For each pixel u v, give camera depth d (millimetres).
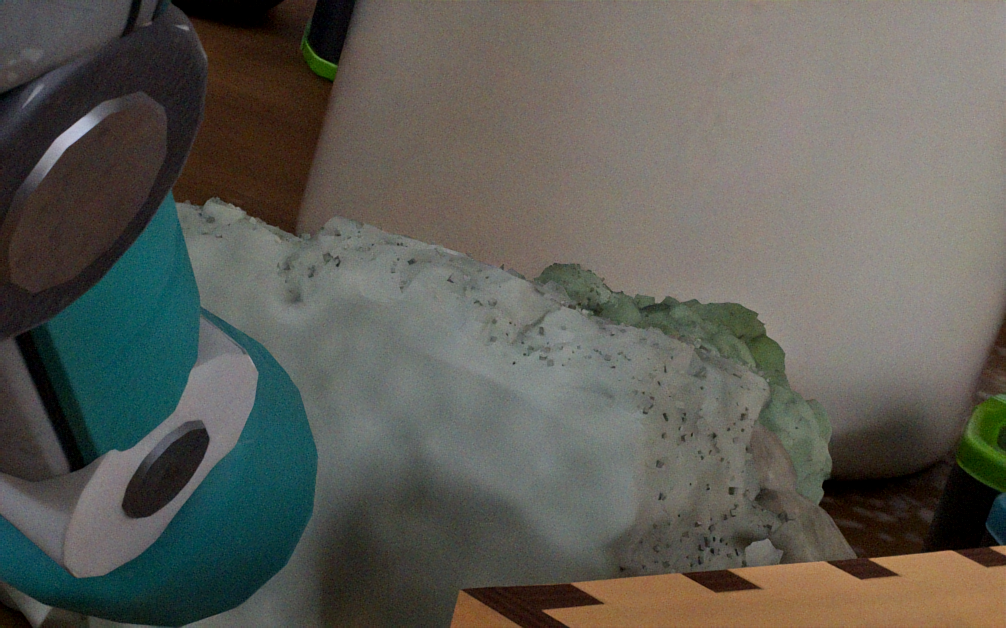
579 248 281
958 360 300
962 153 283
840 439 292
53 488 139
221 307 188
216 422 147
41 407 130
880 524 290
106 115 111
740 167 276
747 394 180
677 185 277
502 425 176
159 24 111
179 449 144
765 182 277
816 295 282
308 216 312
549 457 174
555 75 279
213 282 188
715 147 276
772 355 221
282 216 337
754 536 180
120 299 125
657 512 173
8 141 106
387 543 180
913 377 294
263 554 161
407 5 294
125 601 153
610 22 275
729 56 273
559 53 278
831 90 274
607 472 172
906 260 285
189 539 151
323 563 182
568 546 173
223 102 387
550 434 174
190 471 147
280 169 359
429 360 179
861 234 281
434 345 179
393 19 296
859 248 282
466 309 180
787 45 272
